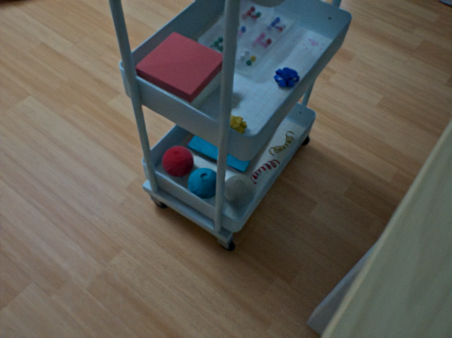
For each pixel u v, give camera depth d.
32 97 1.303
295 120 1.179
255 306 0.969
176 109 0.714
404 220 0.268
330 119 1.316
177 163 0.997
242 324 0.944
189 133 1.137
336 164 1.216
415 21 1.629
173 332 0.927
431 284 0.245
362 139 1.275
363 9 1.658
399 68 1.469
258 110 0.783
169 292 0.977
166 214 1.093
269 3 0.450
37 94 1.311
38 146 1.198
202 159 1.089
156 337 0.920
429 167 0.294
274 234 1.076
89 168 1.164
